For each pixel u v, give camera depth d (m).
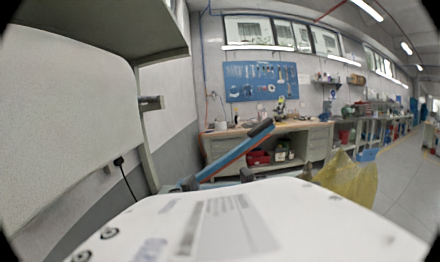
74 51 0.074
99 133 0.124
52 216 0.092
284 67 2.117
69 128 0.078
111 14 0.146
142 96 0.377
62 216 0.121
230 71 2.134
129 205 0.406
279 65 2.110
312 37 2.062
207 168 0.451
